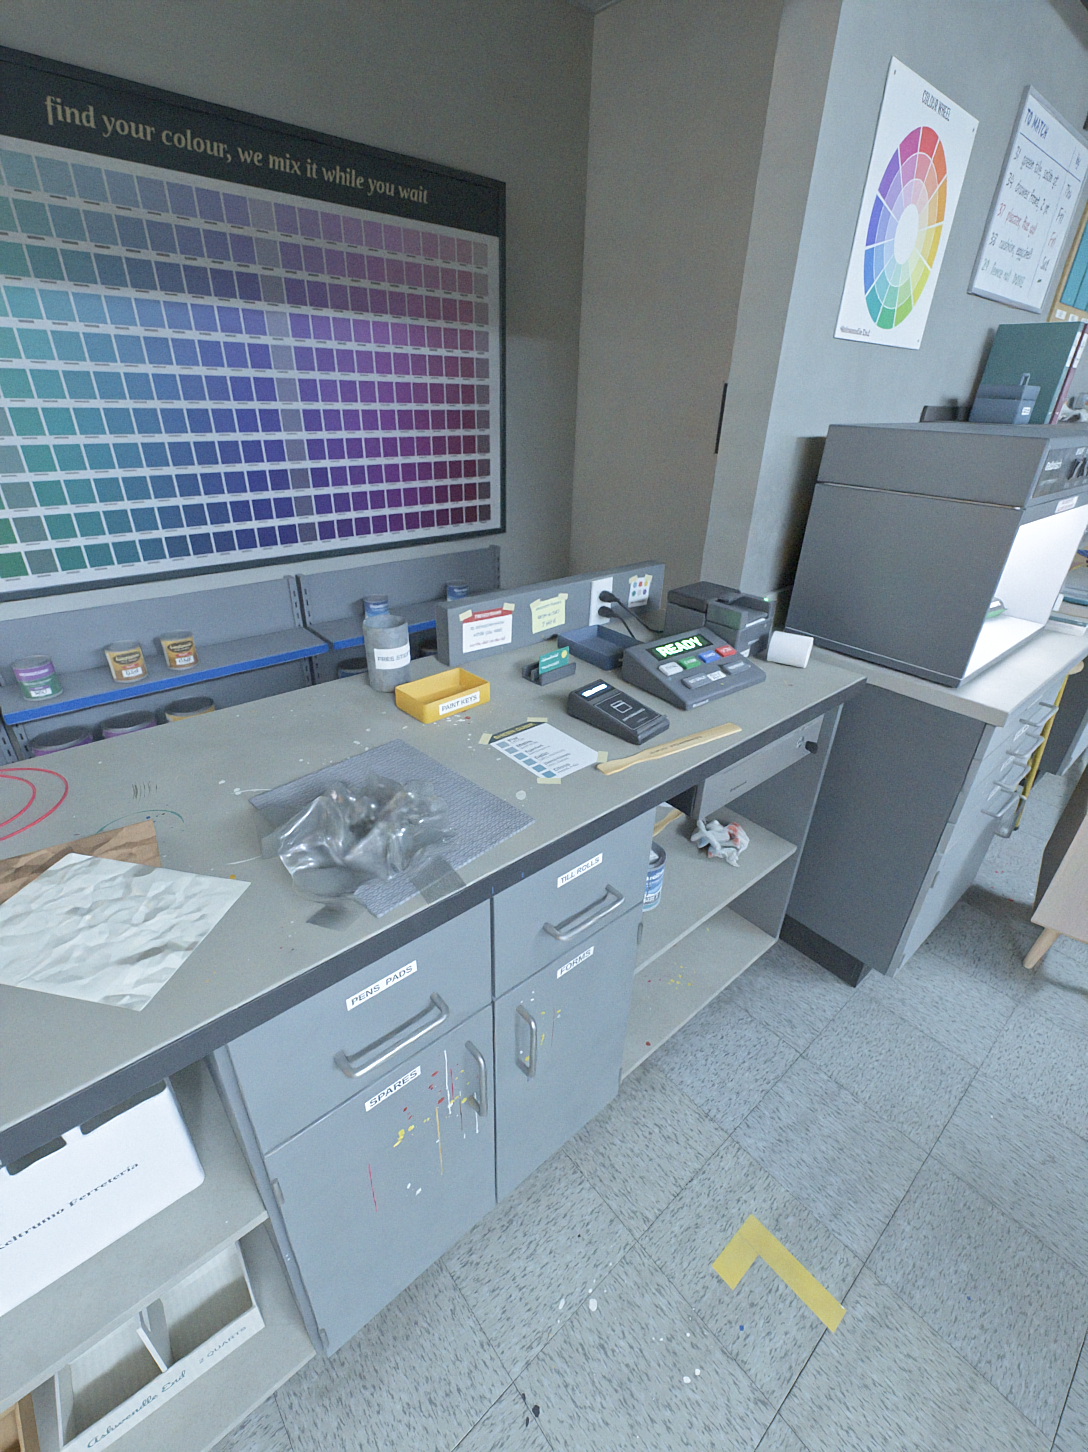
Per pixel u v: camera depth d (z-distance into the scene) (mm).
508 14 2544
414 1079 861
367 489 2862
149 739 1046
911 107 1297
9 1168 788
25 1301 720
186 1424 914
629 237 2946
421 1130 919
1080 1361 1092
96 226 1985
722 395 2822
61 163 1888
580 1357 1077
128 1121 721
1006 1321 1136
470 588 3352
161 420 2276
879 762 1525
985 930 1977
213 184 2129
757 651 1453
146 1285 736
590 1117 1319
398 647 1198
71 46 1835
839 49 1117
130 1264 753
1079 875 1647
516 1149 1147
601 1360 1075
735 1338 1105
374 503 2908
